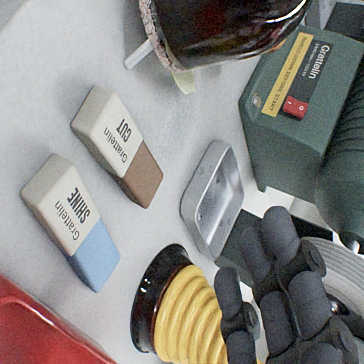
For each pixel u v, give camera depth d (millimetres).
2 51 207
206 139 407
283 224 121
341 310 371
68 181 234
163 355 371
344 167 382
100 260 276
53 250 270
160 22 249
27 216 245
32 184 235
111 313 343
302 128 423
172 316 353
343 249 342
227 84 416
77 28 242
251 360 128
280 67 474
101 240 272
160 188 358
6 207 231
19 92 221
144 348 387
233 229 461
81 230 252
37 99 231
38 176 238
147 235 359
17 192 235
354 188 374
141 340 376
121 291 347
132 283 358
